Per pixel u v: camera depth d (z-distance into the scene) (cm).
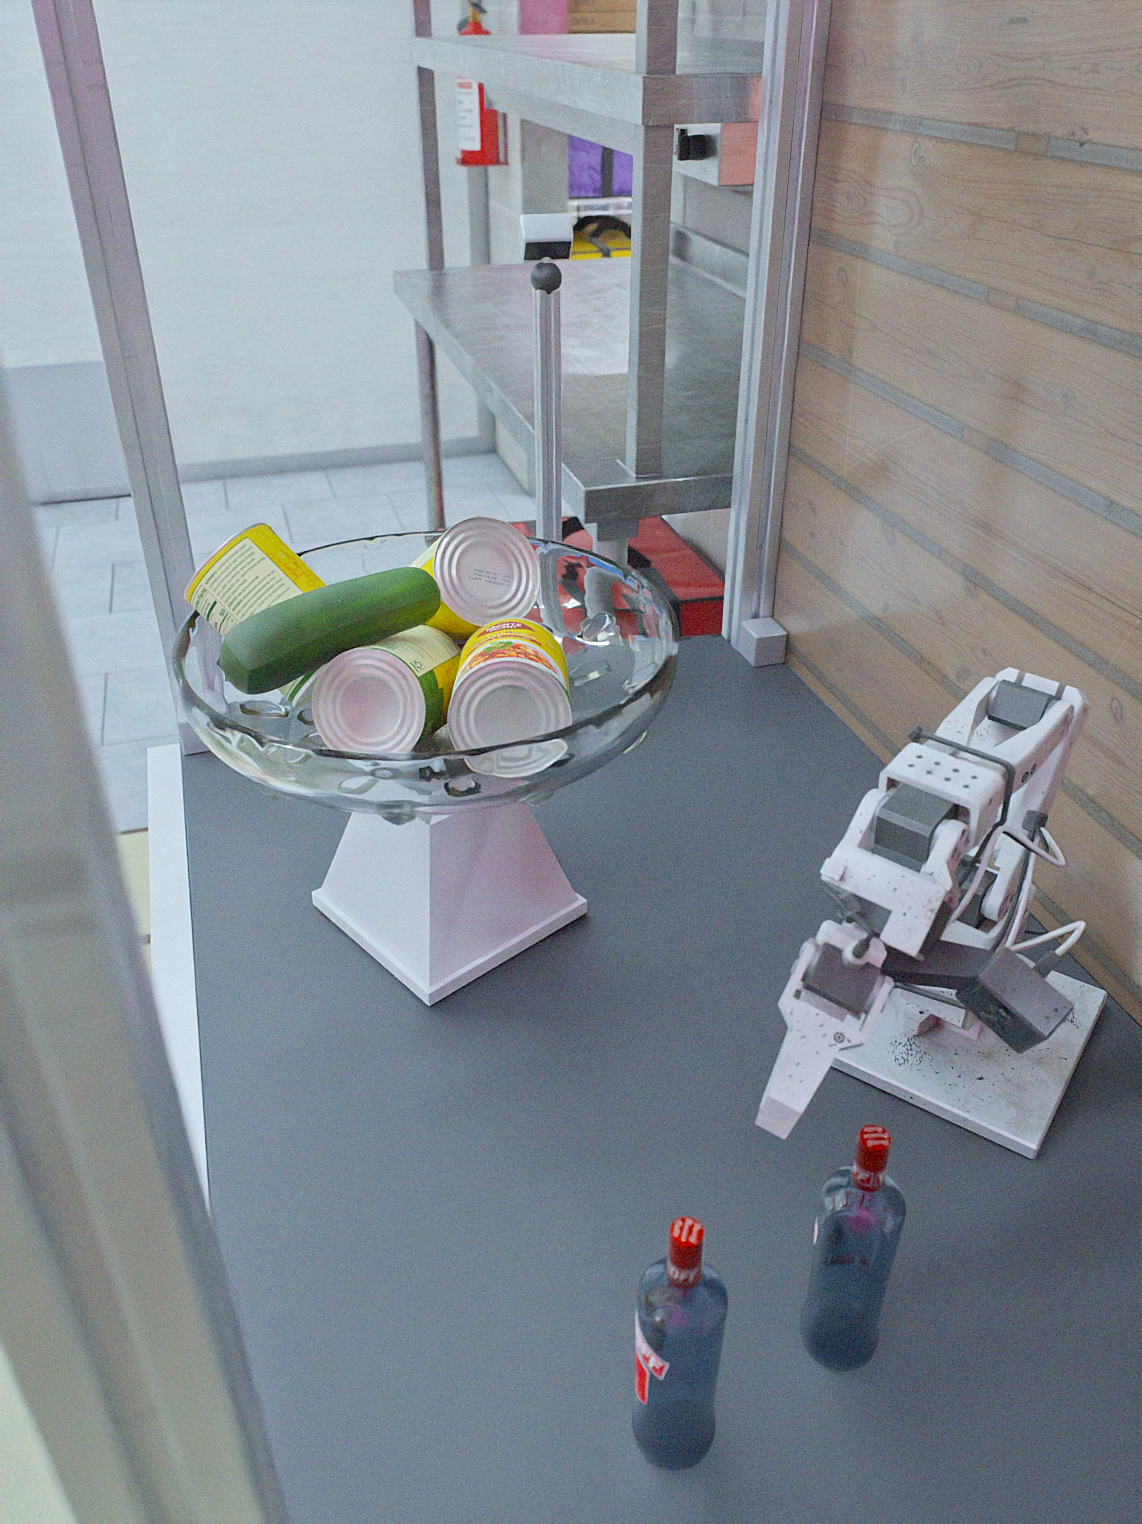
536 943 89.3
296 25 332.1
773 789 106.5
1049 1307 64.6
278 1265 66.8
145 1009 23.5
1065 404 79.5
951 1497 56.4
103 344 95.5
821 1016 56.5
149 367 97.3
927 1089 75.8
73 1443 25.6
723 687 122.2
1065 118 75.4
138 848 221.5
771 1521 55.6
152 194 343.1
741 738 113.8
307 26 333.0
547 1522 55.6
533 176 327.1
